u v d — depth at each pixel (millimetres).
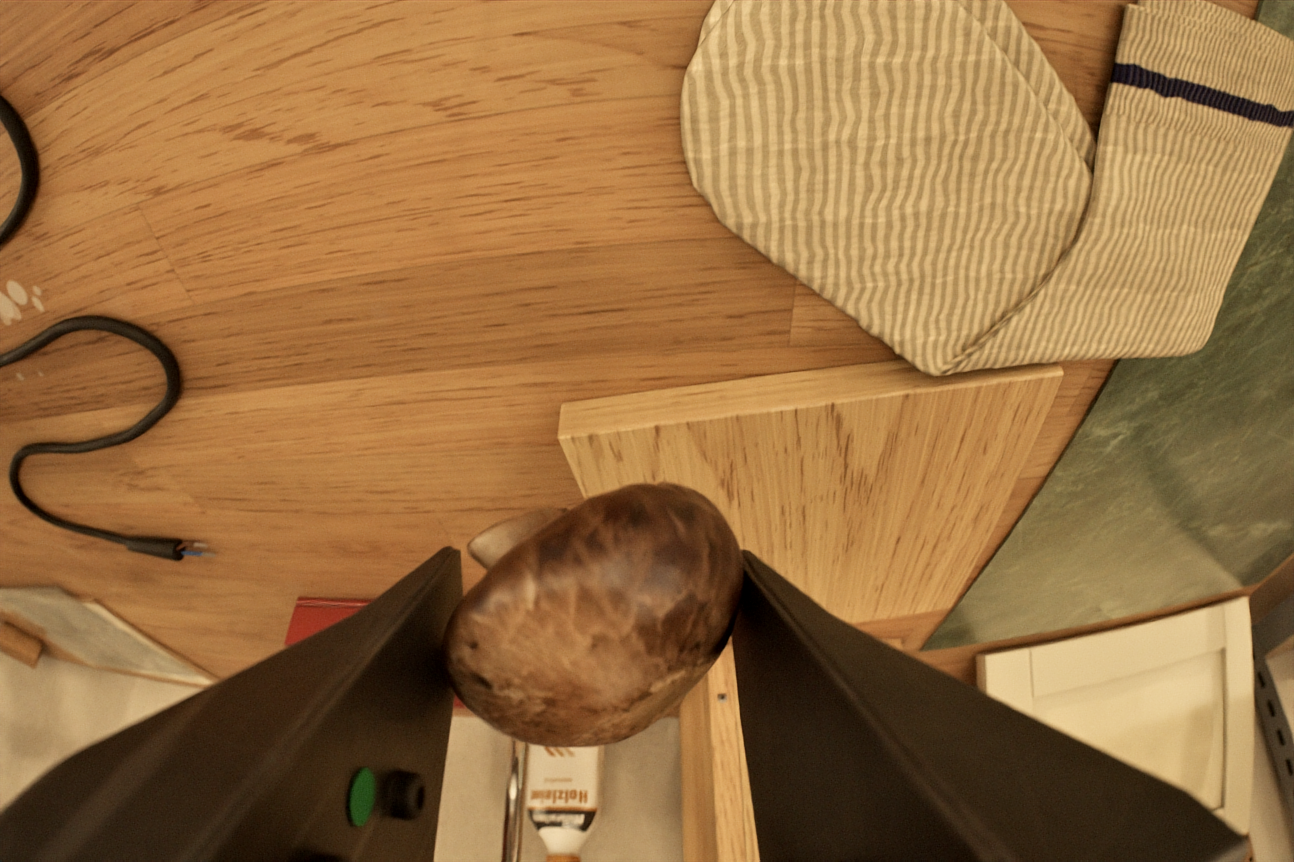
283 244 172
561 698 70
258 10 116
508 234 174
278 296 187
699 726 412
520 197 165
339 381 219
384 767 59
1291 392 212
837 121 139
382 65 133
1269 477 271
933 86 129
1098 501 281
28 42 103
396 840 60
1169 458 253
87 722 577
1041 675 429
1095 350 183
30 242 157
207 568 344
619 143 153
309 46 126
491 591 69
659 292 191
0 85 110
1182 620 424
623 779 542
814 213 160
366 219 167
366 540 307
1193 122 122
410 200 164
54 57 110
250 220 164
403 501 279
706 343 207
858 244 167
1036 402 201
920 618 390
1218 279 158
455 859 495
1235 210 139
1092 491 274
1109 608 404
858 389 204
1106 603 395
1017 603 377
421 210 166
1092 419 231
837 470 231
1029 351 184
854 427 212
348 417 234
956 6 113
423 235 173
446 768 557
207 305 188
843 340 205
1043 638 446
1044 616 401
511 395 226
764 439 217
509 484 268
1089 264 158
